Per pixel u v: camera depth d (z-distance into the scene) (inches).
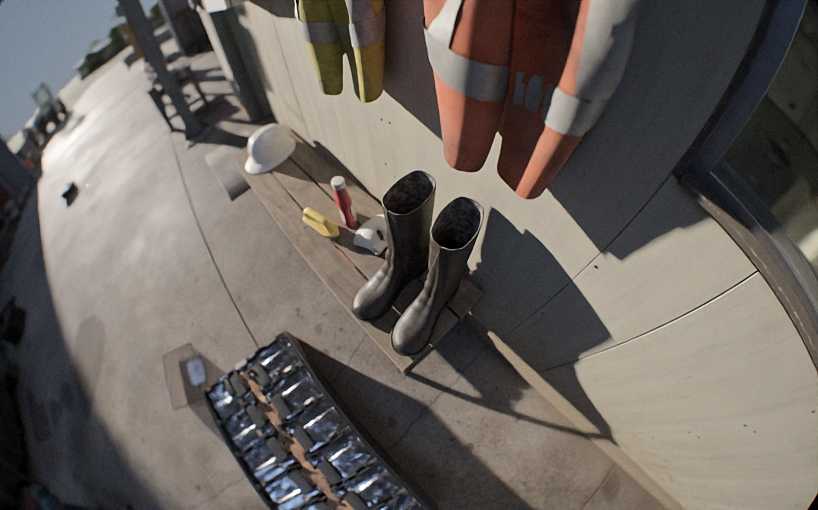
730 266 8.07
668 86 7.13
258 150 44.49
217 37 56.10
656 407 17.71
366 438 34.42
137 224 66.20
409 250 27.30
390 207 25.31
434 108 20.70
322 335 47.64
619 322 17.95
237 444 32.75
